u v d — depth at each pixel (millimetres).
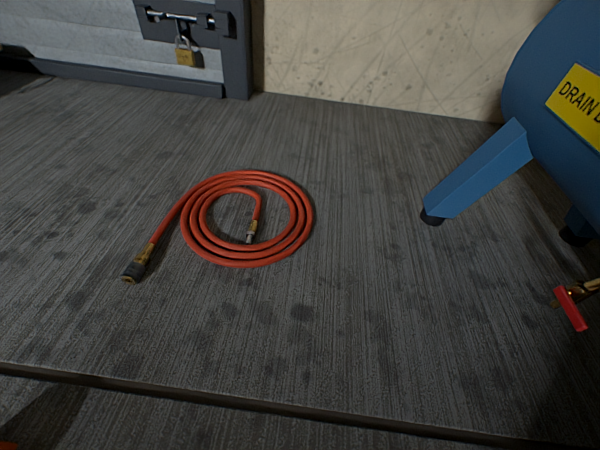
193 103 886
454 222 619
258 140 774
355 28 829
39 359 368
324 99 994
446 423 360
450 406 373
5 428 318
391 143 827
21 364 366
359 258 528
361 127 878
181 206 567
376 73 912
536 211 671
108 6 786
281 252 506
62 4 794
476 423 363
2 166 611
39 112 771
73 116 773
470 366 411
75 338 389
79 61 907
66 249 484
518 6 753
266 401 364
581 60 333
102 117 783
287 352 401
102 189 591
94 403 341
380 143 822
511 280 524
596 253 593
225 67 862
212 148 728
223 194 607
